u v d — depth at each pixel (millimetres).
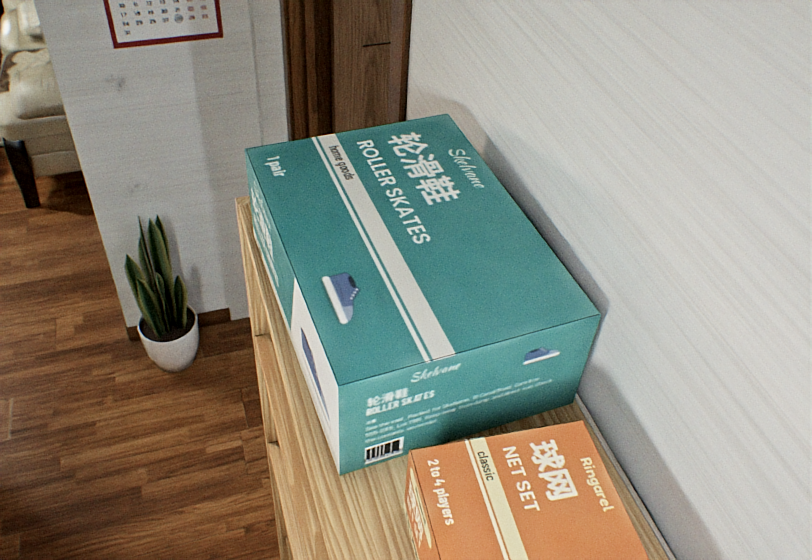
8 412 2858
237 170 2755
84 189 3847
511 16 825
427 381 667
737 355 566
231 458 2755
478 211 801
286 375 799
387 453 720
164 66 2413
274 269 839
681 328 628
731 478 599
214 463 2737
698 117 562
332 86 2332
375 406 663
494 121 917
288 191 812
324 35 2234
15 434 2790
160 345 2867
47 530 2527
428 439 730
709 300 586
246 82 2538
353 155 865
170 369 2995
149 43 2346
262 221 850
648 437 707
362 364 644
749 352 553
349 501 696
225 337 3172
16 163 3527
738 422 579
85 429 2818
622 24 632
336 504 694
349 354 652
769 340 531
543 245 766
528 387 735
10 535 2509
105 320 3212
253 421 2875
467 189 828
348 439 681
